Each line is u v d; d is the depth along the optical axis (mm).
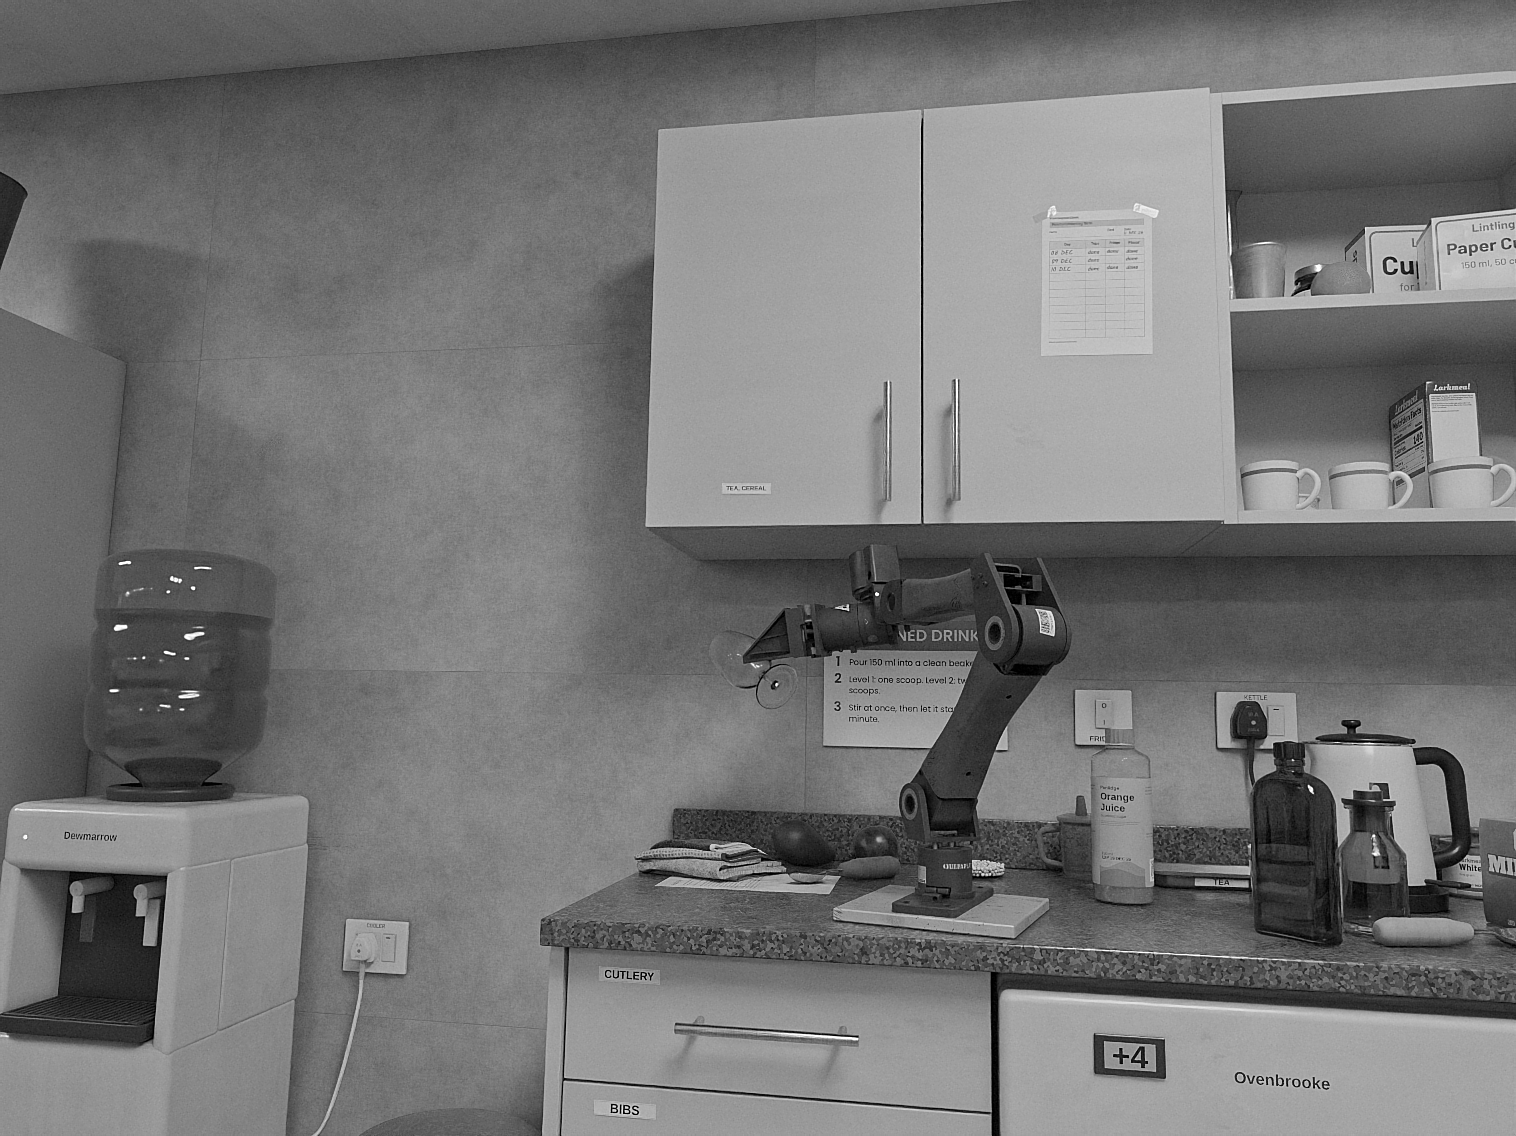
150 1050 1547
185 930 1580
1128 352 1485
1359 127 1579
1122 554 1732
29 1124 1561
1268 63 1827
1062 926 1232
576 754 1877
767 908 1311
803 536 1620
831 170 1594
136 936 1688
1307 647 1697
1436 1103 1051
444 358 2019
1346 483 1523
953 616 1328
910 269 1554
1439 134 1594
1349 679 1681
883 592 1422
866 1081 1174
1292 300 1488
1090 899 1425
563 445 1956
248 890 1723
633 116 2018
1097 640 1753
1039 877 1619
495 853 1879
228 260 2128
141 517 2086
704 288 1604
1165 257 1493
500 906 1865
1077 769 1732
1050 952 1121
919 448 1518
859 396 1542
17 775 1880
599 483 1935
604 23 2003
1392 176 1718
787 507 1539
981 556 1198
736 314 1590
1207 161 1501
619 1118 1214
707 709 1848
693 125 1994
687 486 1569
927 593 1316
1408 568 1687
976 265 1538
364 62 2134
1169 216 1500
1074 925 1239
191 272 2139
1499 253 1497
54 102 2250
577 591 1915
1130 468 1464
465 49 2090
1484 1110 1043
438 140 2082
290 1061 1835
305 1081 1884
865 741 1789
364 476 2016
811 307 1572
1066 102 1546
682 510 1565
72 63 2161
